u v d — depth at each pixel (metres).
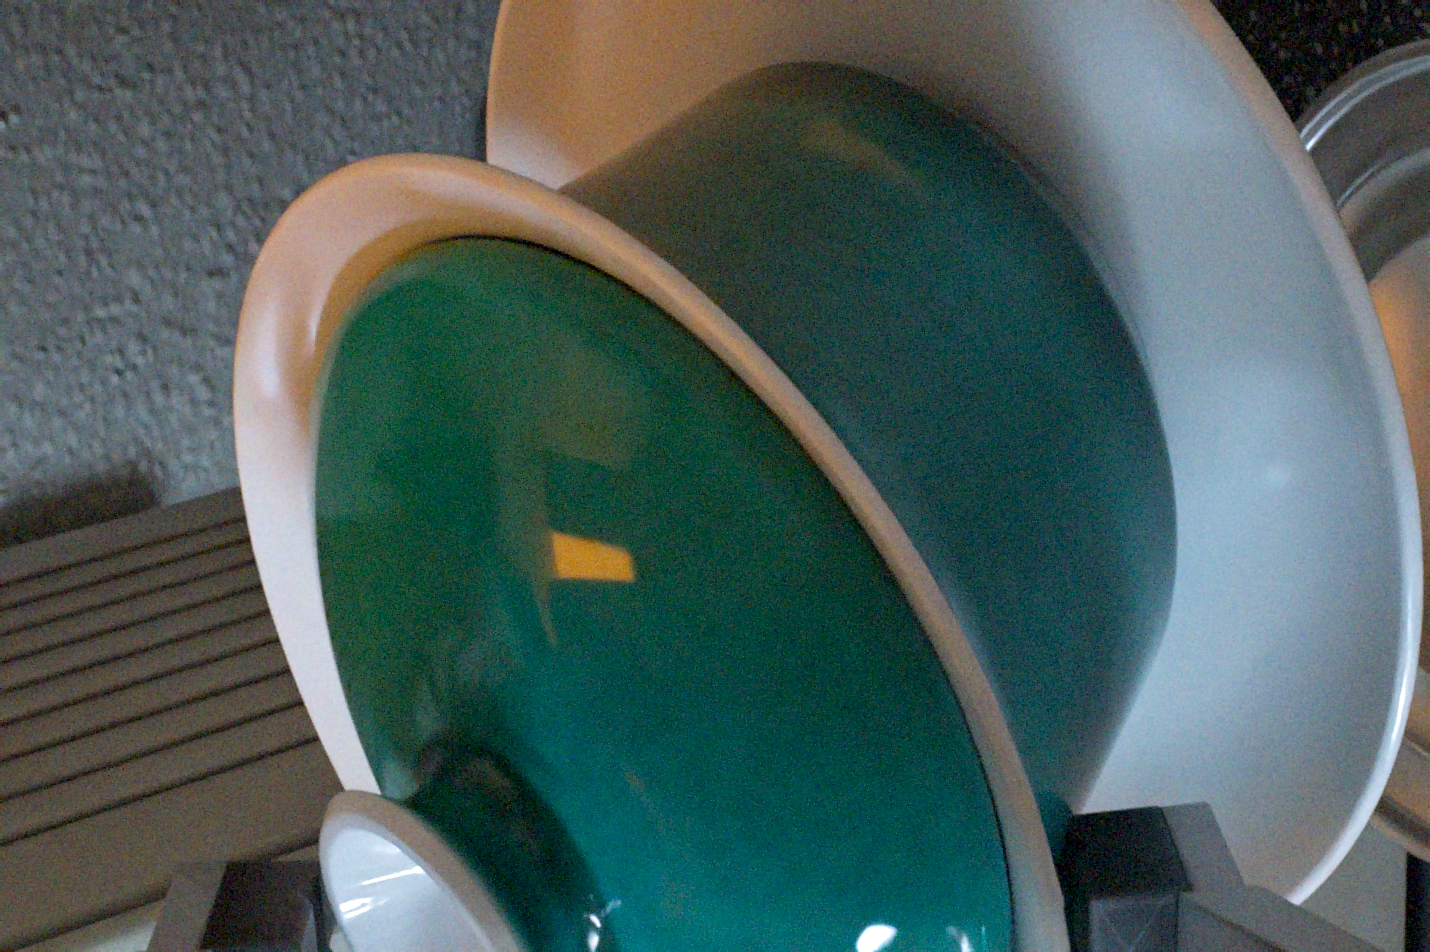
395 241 0.192
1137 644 0.205
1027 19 0.205
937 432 0.181
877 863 0.171
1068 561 0.190
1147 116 0.200
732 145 0.199
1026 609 0.183
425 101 0.624
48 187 0.553
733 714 0.170
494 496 0.177
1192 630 0.226
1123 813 0.198
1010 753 0.162
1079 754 0.194
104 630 0.349
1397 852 0.417
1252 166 0.191
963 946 0.175
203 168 0.581
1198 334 0.208
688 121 0.208
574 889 0.184
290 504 0.224
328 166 0.606
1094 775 0.203
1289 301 0.197
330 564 0.202
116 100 0.563
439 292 0.183
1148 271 0.209
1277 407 0.205
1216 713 0.229
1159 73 0.196
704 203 0.190
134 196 0.569
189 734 0.299
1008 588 0.182
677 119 0.211
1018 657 0.181
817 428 0.160
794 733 0.169
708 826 0.174
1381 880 0.415
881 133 0.201
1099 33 0.199
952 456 0.181
